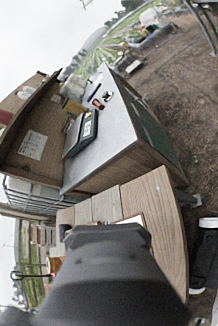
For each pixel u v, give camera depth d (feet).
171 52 4.151
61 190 2.085
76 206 1.785
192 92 3.058
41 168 2.015
